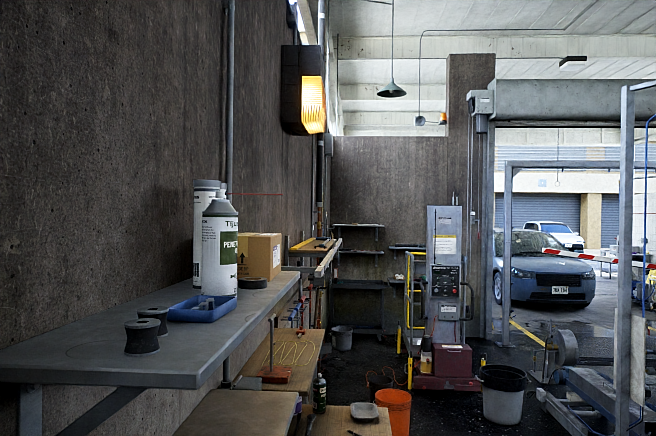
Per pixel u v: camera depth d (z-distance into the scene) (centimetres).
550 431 389.2
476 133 688.8
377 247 698.7
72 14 66.0
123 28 80.3
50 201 61.9
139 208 87.2
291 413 116.8
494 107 651.1
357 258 700.6
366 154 699.0
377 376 453.5
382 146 697.5
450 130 691.2
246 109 169.4
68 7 65.1
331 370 534.0
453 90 690.6
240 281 98.8
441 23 774.0
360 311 700.7
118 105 79.0
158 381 46.9
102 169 74.4
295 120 242.9
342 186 701.5
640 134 1373.7
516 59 827.0
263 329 206.8
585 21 754.8
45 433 61.6
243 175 166.4
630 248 307.0
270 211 219.4
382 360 573.6
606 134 1449.6
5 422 54.5
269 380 152.9
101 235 74.4
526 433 385.0
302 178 345.2
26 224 57.4
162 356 51.4
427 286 477.6
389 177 697.1
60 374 47.5
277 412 116.8
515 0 688.2
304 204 360.9
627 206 307.0
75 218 67.4
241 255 109.1
